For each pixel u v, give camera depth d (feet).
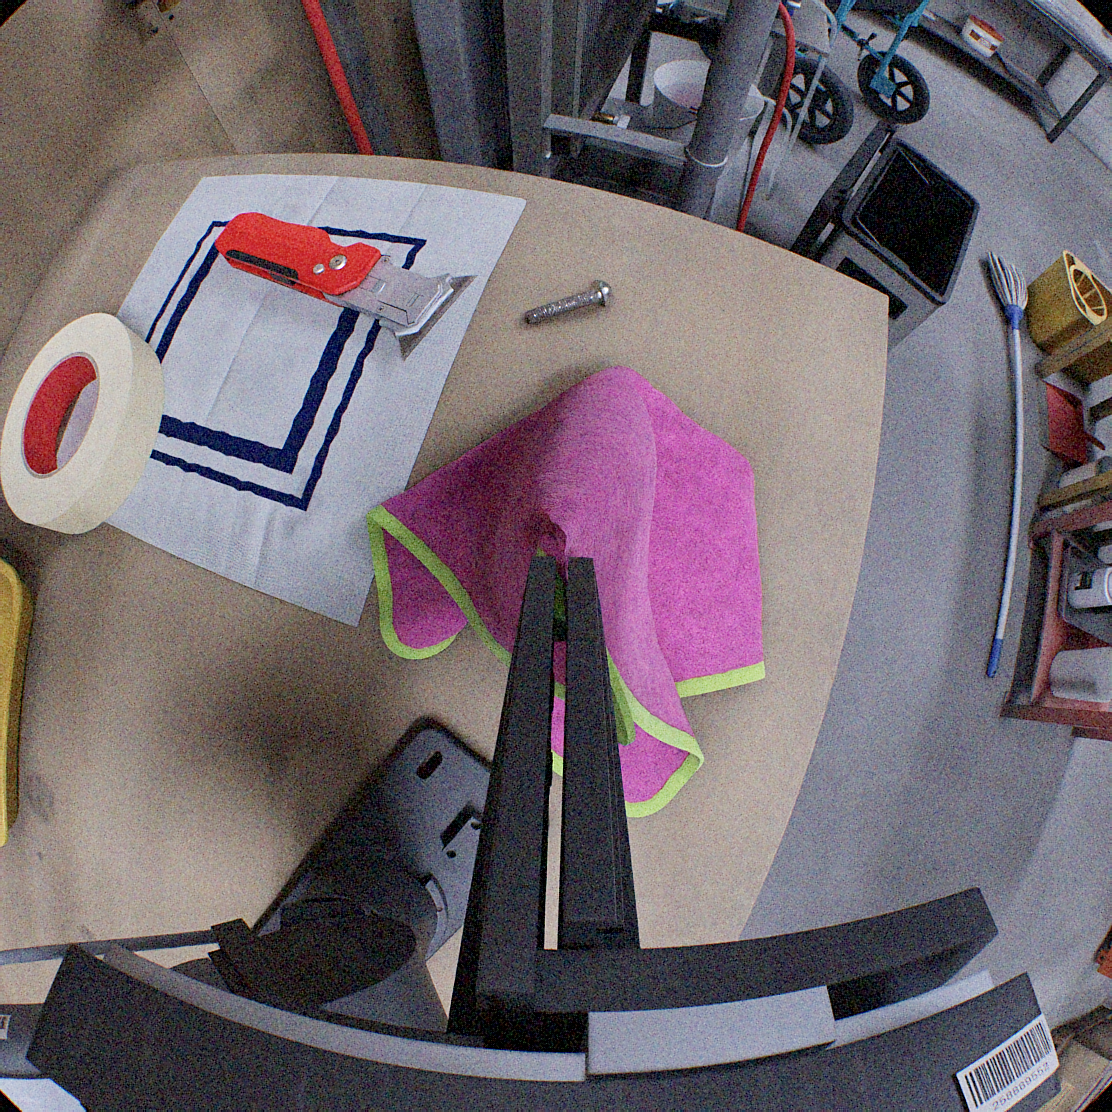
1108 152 4.708
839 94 3.567
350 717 0.862
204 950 0.790
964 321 4.213
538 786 0.191
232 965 0.423
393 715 0.864
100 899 0.791
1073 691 3.096
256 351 0.937
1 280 0.838
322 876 0.706
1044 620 3.485
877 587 3.871
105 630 0.871
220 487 0.904
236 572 0.886
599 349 0.944
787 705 0.871
